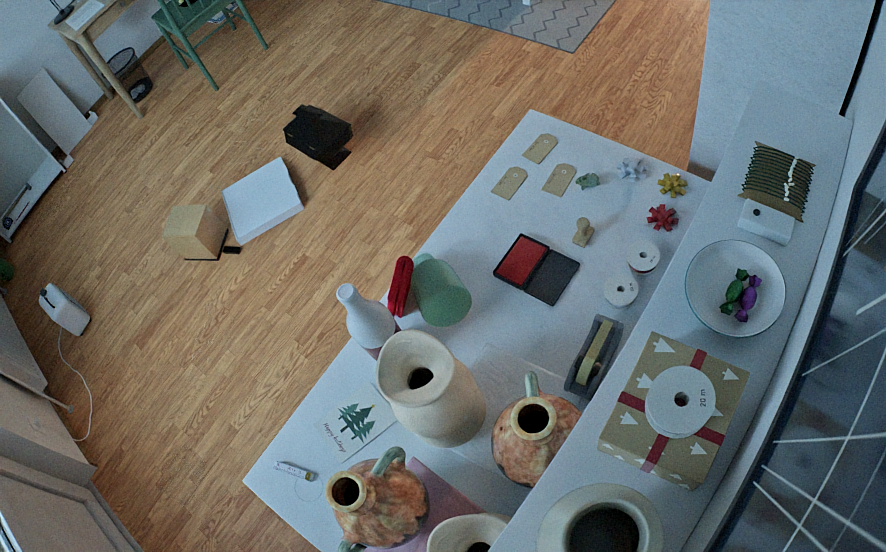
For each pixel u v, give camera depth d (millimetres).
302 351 2057
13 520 1186
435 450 1049
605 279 1164
